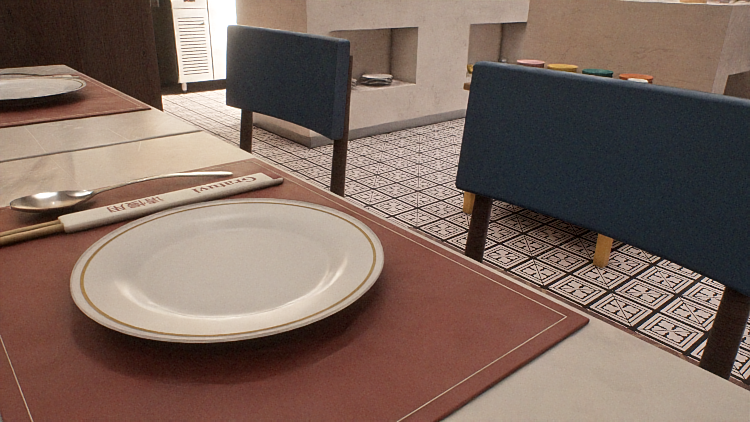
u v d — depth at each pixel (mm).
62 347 294
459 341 306
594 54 2251
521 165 767
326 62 1066
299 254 379
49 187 521
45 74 1094
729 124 567
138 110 815
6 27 1313
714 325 621
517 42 4410
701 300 1801
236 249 384
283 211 428
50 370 277
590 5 2217
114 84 1504
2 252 392
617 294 1827
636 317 1701
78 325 312
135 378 272
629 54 2145
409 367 284
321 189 530
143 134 699
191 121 3868
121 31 1475
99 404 255
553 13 2345
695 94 595
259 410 254
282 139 3486
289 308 303
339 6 3131
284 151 3247
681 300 1798
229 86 1320
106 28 1450
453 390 269
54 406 254
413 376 278
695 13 1940
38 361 283
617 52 2178
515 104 756
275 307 317
